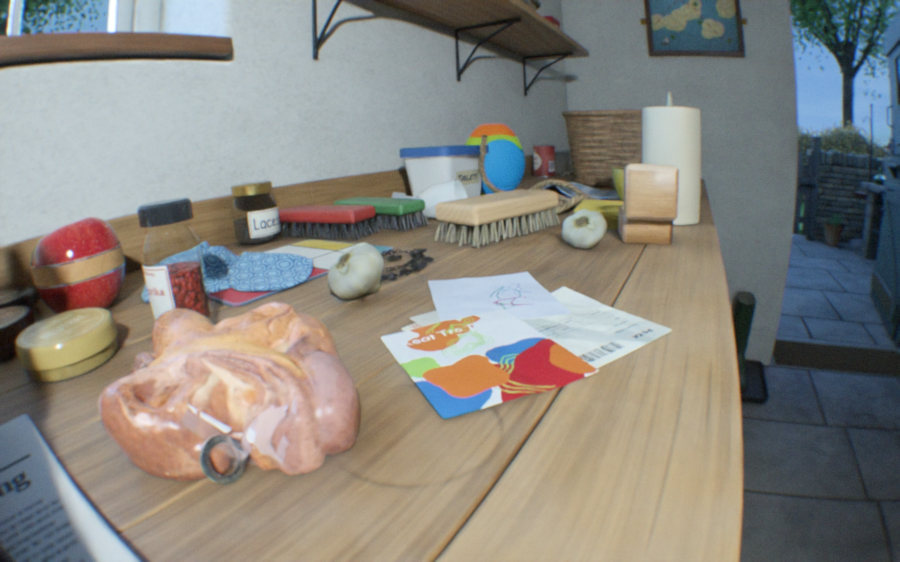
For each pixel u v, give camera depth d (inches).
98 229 12.05
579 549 4.29
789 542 31.26
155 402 5.68
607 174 42.11
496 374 8.46
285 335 7.65
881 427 42.78
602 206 23.91
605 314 11.27
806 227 158.64
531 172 61.82
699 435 6.02
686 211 22.35
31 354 7.17
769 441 48.40
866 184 121.63
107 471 5.19
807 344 72.35
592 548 4.27
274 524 4.77
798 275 115.18
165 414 5.25
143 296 13.83
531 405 7.51
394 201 24.36
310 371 6.60
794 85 55.42
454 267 16.50
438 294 13.50
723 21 58.48
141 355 6.79
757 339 68.49
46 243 10.63
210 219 22.02
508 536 4.63
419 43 37.81
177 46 18.35
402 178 36.67
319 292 14.28
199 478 5.41
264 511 4.99
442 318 11.53
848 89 295.27
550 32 43.97
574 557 4.18
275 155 26.29
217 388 6.17
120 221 17.43
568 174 60.80
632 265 15.66
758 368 67.15
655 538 4.24
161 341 7.15
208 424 5.61
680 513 4.54
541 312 11.53
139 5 23.81
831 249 142.41
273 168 26.29
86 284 11.39
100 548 3.49
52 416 6.33
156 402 5.69
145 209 9.26
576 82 75.68
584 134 41.92
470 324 11.02
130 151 18.03
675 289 12.76
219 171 22.93
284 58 25.65
